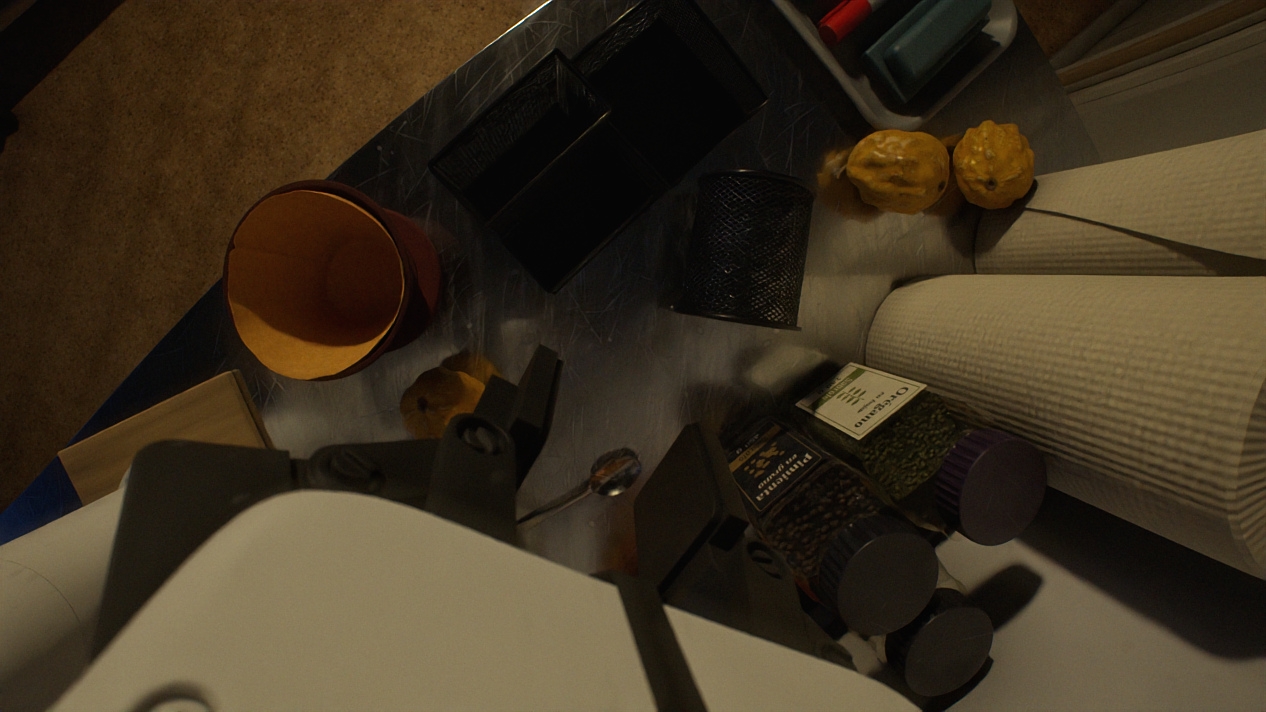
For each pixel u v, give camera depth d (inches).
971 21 14.10
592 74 14.73
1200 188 9.29
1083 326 9.07
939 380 13.05
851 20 14.50
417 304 15.07
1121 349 8.07
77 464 14.53
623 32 13.58
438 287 15.08
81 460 14.53
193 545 1.98
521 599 1.98
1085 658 8.98
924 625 9.63
